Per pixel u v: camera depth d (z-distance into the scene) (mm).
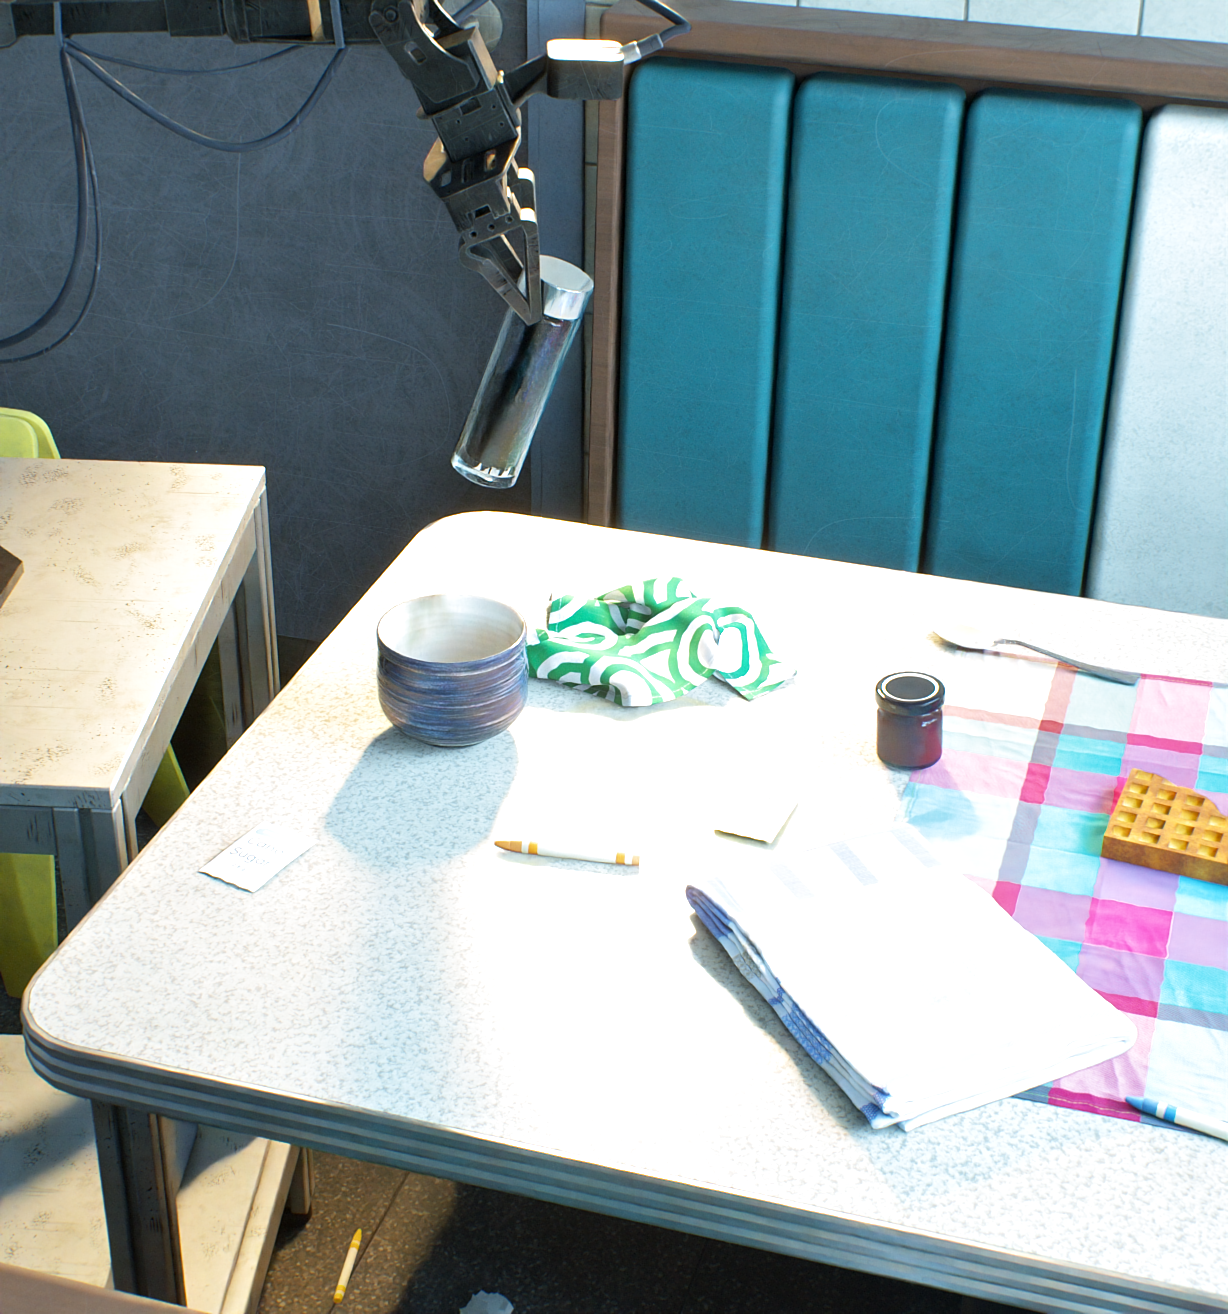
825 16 2057
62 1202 1856
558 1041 1261
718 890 1346
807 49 2017
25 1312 678
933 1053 1231
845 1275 2142
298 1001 1289
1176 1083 1236
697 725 1557
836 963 1304
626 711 1572
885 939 1326
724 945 1320
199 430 2532
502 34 2213
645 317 2178
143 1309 680
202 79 2333
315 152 2334
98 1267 1793
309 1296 2109
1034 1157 1184
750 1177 1168
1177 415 2068
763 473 2217
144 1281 1631
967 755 1527
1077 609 1712
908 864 1387
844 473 2184
